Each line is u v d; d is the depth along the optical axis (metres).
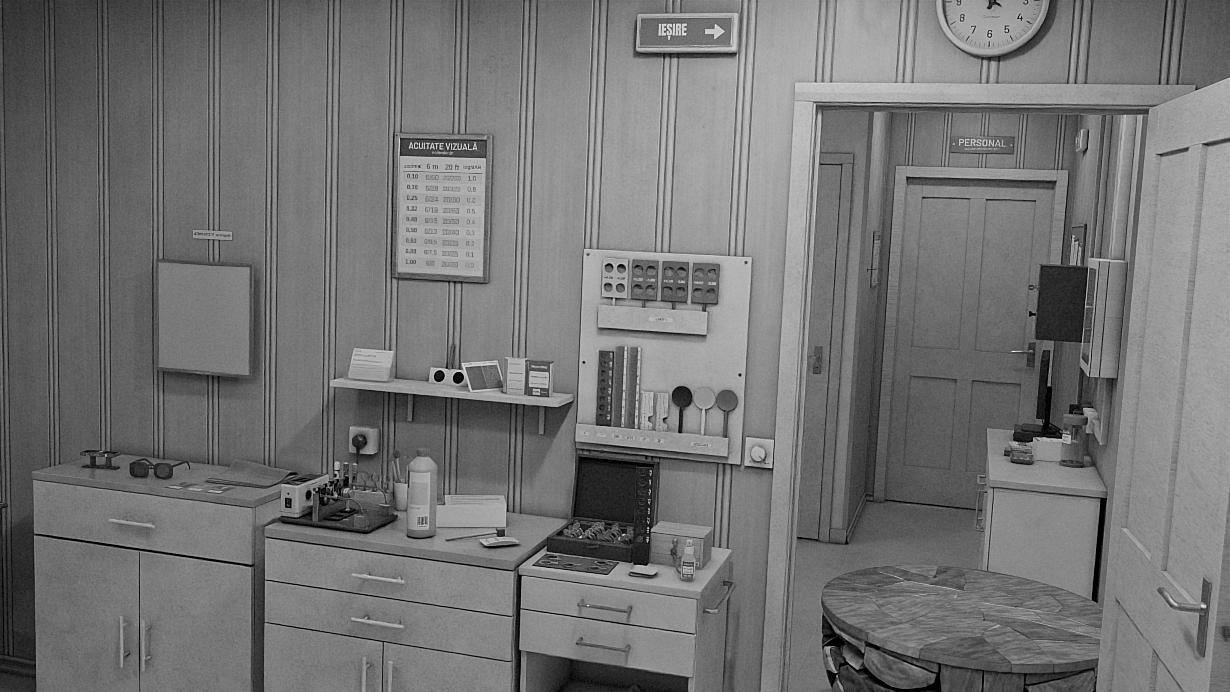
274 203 3.737
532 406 3.540
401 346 3.652
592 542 3.202
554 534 3.264
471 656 3.150
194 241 3.840
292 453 3.806
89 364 4.012
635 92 3.353
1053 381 7.057
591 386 3.463
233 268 3.751
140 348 3.943
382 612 3.217
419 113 3.559
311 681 3.307
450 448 3.639
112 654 3.650
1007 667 3.506
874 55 3.149
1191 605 2.273
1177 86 2.926
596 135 3.401
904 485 7.436
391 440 3.694
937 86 3.095
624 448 3.451
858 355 6.315
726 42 3.217
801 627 5.058
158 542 3.558
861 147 6.192
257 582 3.502
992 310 7.191
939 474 7.365
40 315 4.054
